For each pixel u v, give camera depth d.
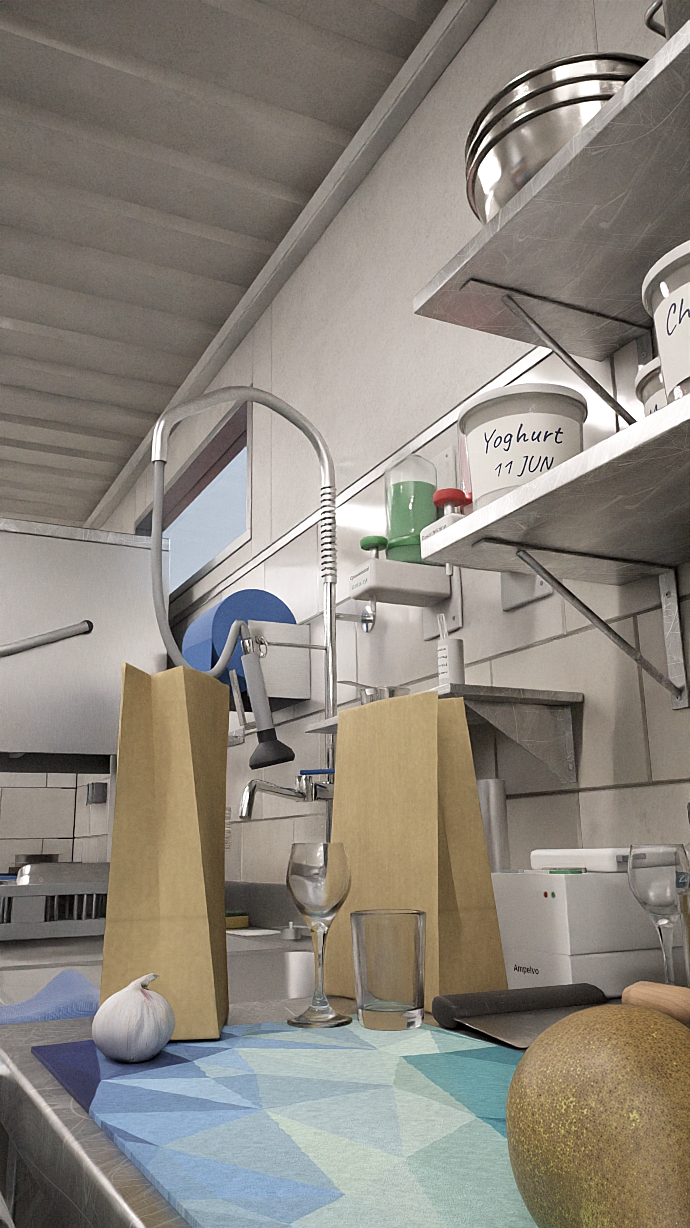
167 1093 0.541
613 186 0.926
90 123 1.987
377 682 1.727
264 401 1.778
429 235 1.714
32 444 3.505
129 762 0.737
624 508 0.911
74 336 2.775
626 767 1.146
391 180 1.874
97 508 3.967
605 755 1.180
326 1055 0.633
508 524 0.951
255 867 2.161
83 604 2.611
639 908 0.913
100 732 2.553
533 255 1.030
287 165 2.113
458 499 1.311
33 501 4.085
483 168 1.067
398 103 1.794
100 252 2.401
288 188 2.179
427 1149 0.431
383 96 1.841
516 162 1.023
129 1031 0.607
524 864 1.301
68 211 2.220
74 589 2.609
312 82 1.860
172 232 2.298
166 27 1.735
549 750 1.227
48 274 2.495
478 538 0.992
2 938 1.839
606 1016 0.314
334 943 0.927
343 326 2.013
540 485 0.882
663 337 0.792
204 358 2.766
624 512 0.922
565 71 1.004
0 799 3.875
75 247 2.376
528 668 1.334
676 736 1.080
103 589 2.644
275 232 2.339
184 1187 0.389
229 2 1.698
